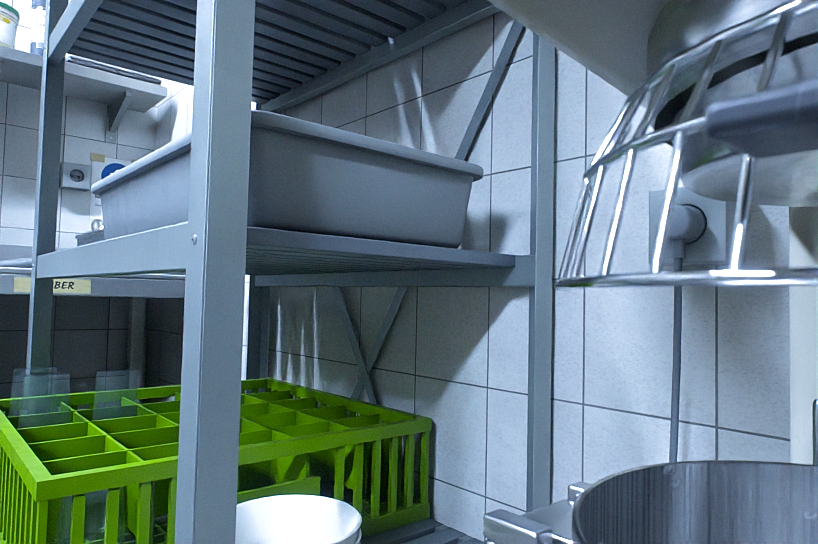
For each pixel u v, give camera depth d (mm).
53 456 711
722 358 576
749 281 129
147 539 594
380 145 577
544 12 219
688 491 309
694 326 598
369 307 1015
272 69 1080
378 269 873
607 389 667
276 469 787
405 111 966
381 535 781
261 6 851
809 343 356
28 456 609
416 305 922
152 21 901
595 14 217
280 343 1246
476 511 807
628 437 645
